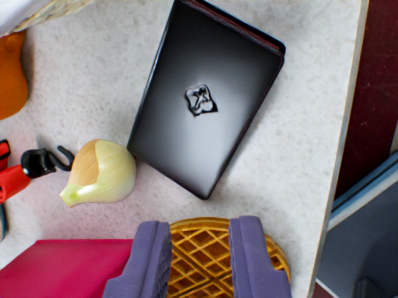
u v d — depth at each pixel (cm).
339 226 103.7
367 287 103.9
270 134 34.7
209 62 30.8
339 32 28.0
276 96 32.8
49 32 41.3
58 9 33.2
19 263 56.7
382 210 95.5
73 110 45.3
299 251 39.5
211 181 36.5
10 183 51.4
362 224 100.1
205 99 32.6
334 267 110.9
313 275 42.2
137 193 46.8
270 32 30.4
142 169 44.4
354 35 27.6
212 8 31.4
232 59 29.8
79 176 38.7
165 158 37.8
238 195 39.7
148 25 35.2
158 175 43.7
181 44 31.2
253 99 30.5
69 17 39.0
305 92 31.4
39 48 43.2
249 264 10.1
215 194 41.1
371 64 100.7
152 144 37.7
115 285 9.6
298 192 36.2
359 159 114.8
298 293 42.3
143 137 37.9
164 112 35.2
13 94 43.8
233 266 11.2
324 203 35.4
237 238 11.6
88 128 45.5
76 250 54.5
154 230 12.3
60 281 46.3
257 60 28.9
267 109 33.7
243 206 40.1
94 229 54.8
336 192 123.6
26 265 55.2
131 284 9.6
